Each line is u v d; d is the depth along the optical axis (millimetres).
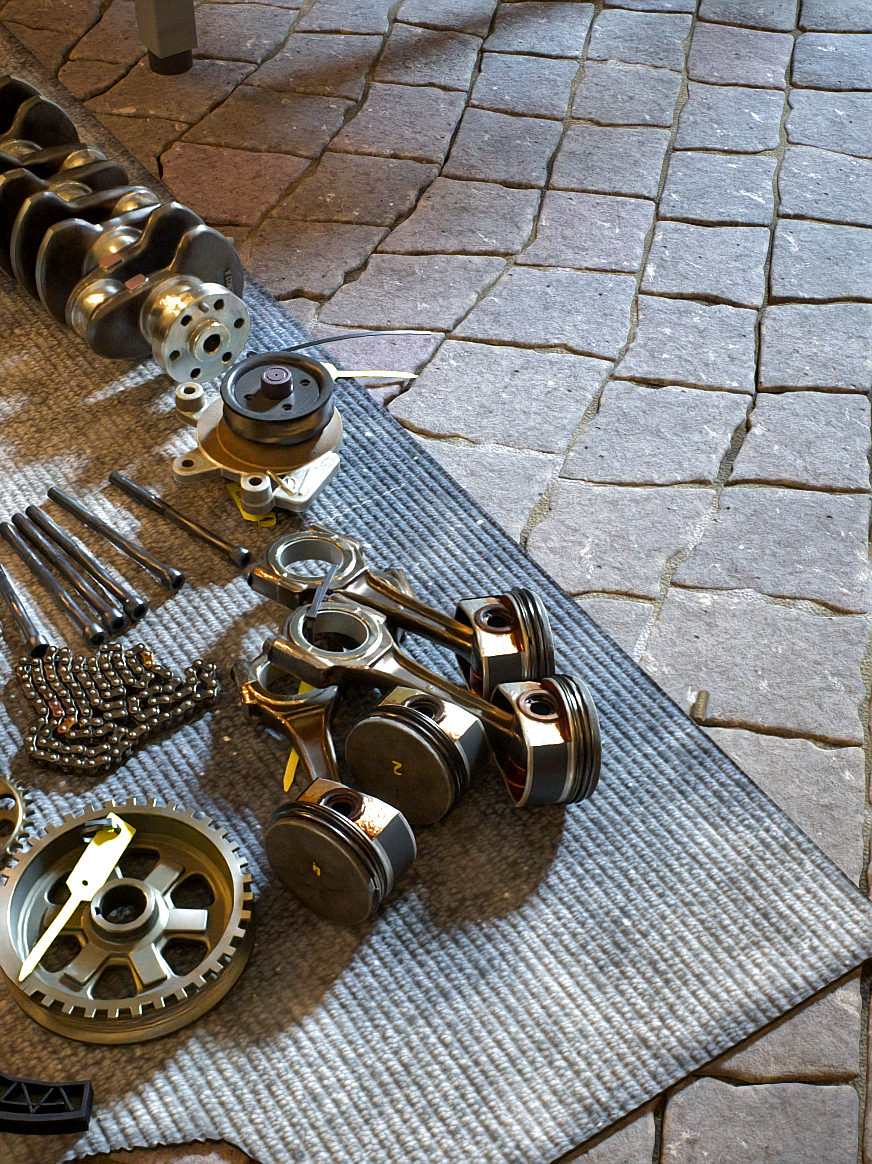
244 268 1394
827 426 1264
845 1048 899
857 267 1411
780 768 1033
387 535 1170
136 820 961
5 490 1201
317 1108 868
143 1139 857
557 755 951
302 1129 859
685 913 951
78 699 1049
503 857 979
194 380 1251
